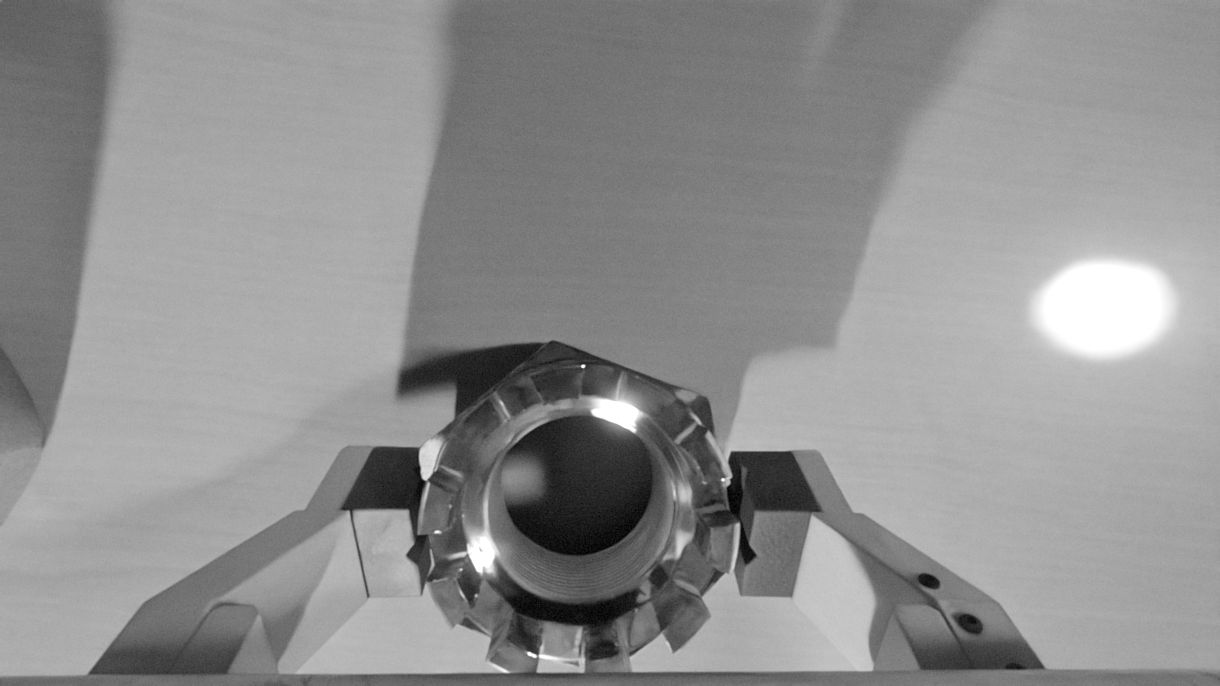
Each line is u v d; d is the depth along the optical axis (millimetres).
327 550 84
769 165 121
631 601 95
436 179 116
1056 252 125
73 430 110
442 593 83
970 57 124
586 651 87
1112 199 126
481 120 116
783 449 120
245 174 113
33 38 111
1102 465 125
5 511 108
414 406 115
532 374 85
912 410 122
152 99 112
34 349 110
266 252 113
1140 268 126
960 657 67
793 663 120
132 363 111
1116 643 125
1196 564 127
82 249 111
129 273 111
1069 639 124
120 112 112
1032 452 124
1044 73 125
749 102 120
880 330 122
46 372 110
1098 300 125
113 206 111
